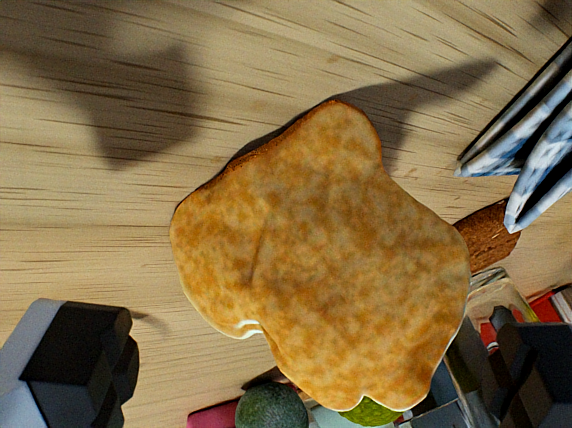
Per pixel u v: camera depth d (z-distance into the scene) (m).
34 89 0.063
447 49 0.087
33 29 0.055
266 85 0.079
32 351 0.057
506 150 0.115
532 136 0.112
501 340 0.070
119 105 0.071
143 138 0.079
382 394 0.083
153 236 0.107
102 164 0.081
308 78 0.081
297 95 0.084
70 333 0.061
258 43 0.071
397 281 0.082
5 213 0.082
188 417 0.325
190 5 0.061
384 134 0.105
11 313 0.114
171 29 0.063
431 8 0.077
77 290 0.116
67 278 0.109
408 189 0.134
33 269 0.100
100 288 0.119
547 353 0.061
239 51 0.071
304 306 0.083
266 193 0.088
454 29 0.083
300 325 0.083
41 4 0.053
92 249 0.102
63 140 0.073
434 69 0.091
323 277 0.084
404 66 0.088
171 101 0.075
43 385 0.054
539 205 0.117
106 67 0.064
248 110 0.083
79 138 0.074
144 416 0.285
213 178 0.096
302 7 0.068
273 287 0.085
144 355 0.178
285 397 0.286
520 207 0.120
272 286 0.085
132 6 0.058
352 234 0.084
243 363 0.246
